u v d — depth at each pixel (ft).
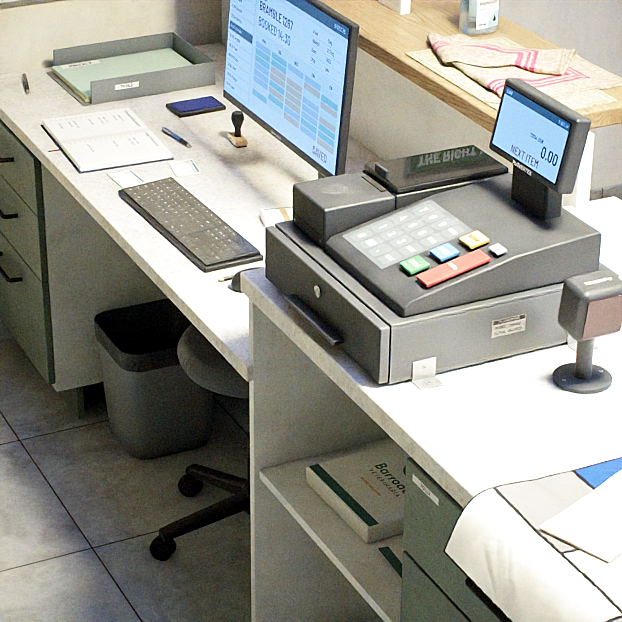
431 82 11.505
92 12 15.110
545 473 8.473
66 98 14.436
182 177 13.040
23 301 14.698
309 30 11.700
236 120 13.482
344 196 9.827
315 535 10.333
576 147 9.217
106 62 14.995
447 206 9.784
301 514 10.503
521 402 9.054
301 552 11.353
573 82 11.348
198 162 13.287
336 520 10.450
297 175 13.081
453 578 8.637
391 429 8.952
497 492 8.285
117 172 13.100
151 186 12.743
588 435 8.776
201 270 11.699
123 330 14.432
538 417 8.925
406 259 9.404
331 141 11.609
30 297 14.481
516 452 8.636
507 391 9.150
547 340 9.510
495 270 9.211
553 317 9.460
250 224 12.330
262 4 12.275
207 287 11.483
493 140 9.785
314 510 10.541
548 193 9.494
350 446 11.164
